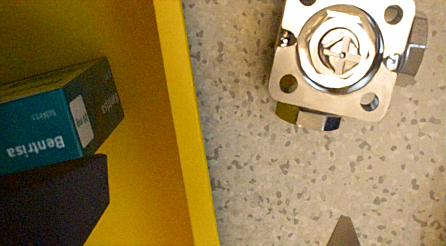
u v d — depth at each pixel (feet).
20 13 0.737
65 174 0.296
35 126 0.588
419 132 0.736
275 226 0.796
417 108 0.728
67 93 0.585
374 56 0.558
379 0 0.520
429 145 0.740
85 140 0.606
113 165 0.786
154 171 0.783
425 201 0.763
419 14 0.628
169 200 0.793
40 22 0.738
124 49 0.737
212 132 0.765
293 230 0.795
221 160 0.776
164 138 0.767
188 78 0.560
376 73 0.539
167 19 0.546
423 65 0.711
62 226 0.302
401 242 0.784
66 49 0.745
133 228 0.812
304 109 0.637
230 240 0.810
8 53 0.755
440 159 0.744
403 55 0.605
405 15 0.521
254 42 0.724
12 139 0.595
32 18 0.738
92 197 0.326
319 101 0.553
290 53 0.542
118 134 0.772
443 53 0.705
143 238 0.815
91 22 0.731
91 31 0.735
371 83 0.543
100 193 0.333
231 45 0.729
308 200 0.780
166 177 0.783
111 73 0.736
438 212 0.765
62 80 0.619
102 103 0.680
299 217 0.788
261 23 0.717
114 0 0.720
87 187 0.319
